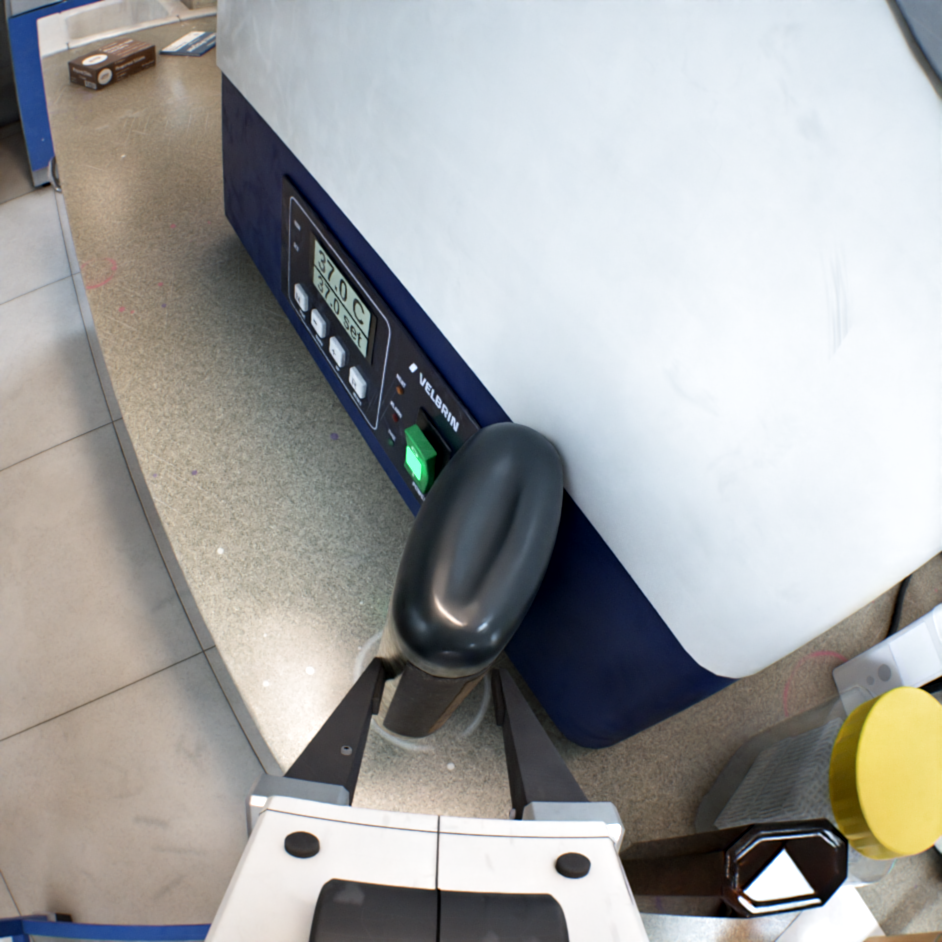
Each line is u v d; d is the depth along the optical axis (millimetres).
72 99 657
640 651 234
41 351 1444
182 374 440
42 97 1528
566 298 193
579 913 82
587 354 195
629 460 197
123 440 1353
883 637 421
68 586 1141
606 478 210
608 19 133
